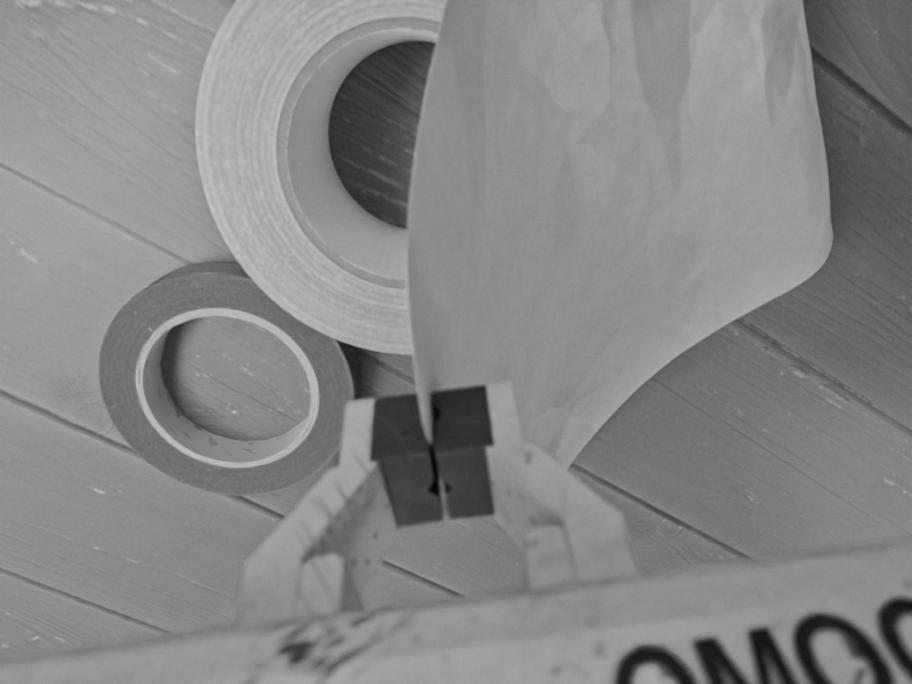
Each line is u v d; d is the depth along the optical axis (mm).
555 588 72
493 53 150
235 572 359
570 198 195
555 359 231
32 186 272
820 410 331
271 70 189
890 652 62
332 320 221
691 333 286
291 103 193
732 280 269
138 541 348
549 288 205
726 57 208
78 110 261
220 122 195
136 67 255
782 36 215
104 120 263
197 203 277
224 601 367
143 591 361
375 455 102
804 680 61
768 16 210
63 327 297
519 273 182
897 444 342
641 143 205
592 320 239
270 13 184
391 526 109
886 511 359
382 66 259
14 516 338
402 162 274
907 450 343
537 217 184
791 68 222
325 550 92
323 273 215
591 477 342
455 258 137
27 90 257
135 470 330
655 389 323
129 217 279
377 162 273
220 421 320
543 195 184
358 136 269
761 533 362
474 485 107
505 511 106
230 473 309
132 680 68
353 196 279
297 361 309
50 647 375
